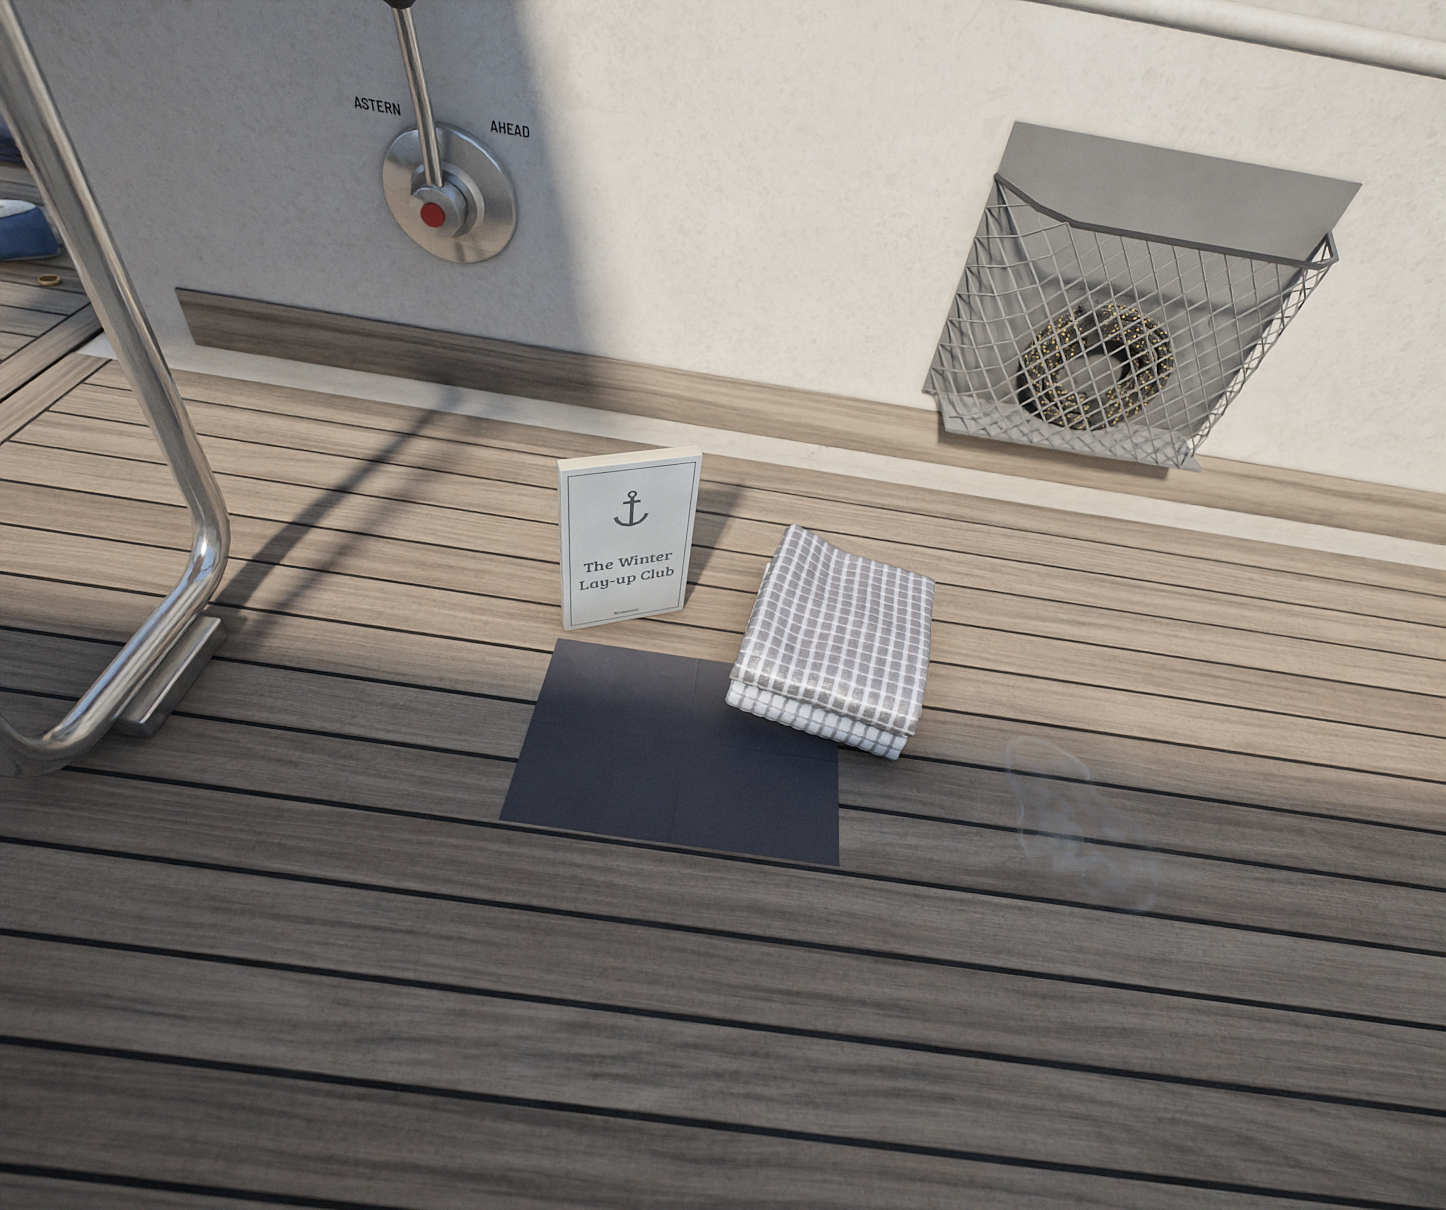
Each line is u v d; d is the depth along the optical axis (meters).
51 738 0.485
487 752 0.578
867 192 0.700
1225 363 0.784
